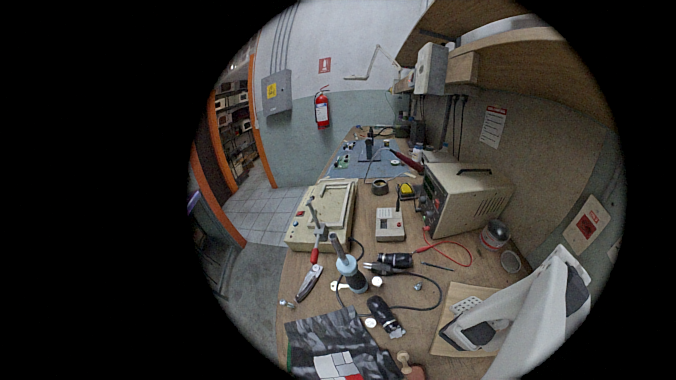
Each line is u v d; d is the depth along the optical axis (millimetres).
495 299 91
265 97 815
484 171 334
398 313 203
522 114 278
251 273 623
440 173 317
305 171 1697
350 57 988
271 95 840
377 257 304
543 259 236
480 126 473
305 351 83
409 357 125
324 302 193
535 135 255
